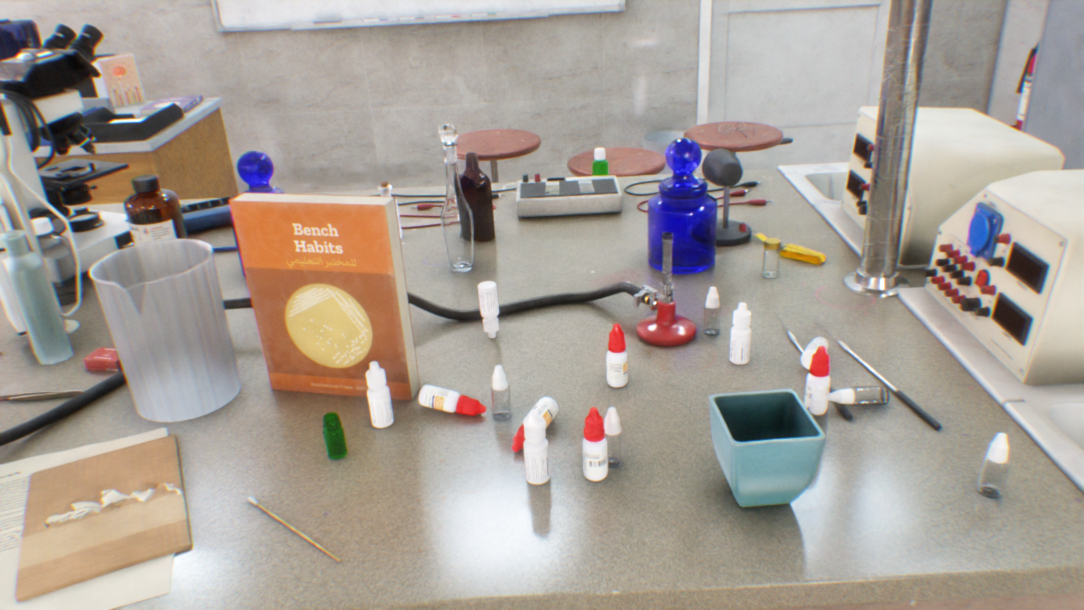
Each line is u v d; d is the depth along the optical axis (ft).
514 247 4.759
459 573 2.443
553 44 13.655
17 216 3.760
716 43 14.056
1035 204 3.221
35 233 3.855
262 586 2.433
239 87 13.828
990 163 4.033
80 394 3.390
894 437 2.946
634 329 3.780
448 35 13.552
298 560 2.524
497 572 2.439
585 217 5.157
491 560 2.485
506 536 2.577
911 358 3.432
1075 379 3.161
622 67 13.842
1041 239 3.080
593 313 3.947
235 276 4.566
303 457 3.005
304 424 3.200
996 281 3.369
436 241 4.904
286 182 14.551
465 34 13.552
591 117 14.191
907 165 3.754
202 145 10.187
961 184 4.053
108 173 4.718
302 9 13.270
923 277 4.136
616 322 3.851
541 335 3.770
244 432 3.170
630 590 2.353
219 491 2.849
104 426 3.254
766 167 15.018
